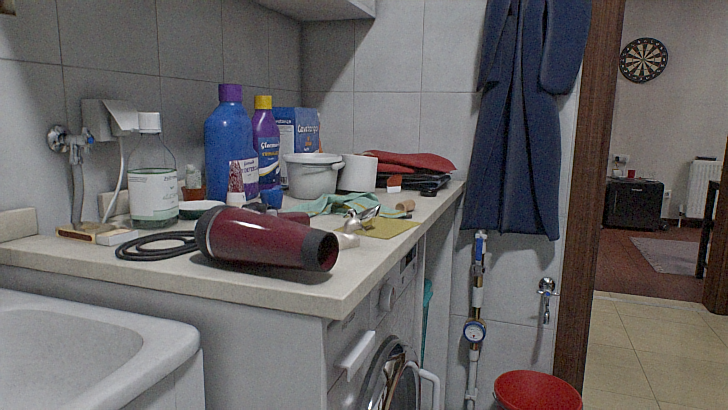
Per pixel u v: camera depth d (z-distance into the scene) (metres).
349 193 1.346
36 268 0.749
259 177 1.309
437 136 1.667
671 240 4.476
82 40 0.920
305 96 1.804
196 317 0.662
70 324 0.669
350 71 1.731
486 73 1.475
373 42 1.686
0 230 0.785
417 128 1.685
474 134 1.625
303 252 0.609
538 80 1.444
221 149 1.114
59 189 0.899
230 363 0.656
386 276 0.928
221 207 0.696
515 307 1.677
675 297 3.059
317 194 1.230
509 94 1.551
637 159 5.170
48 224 0.883
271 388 0.640
